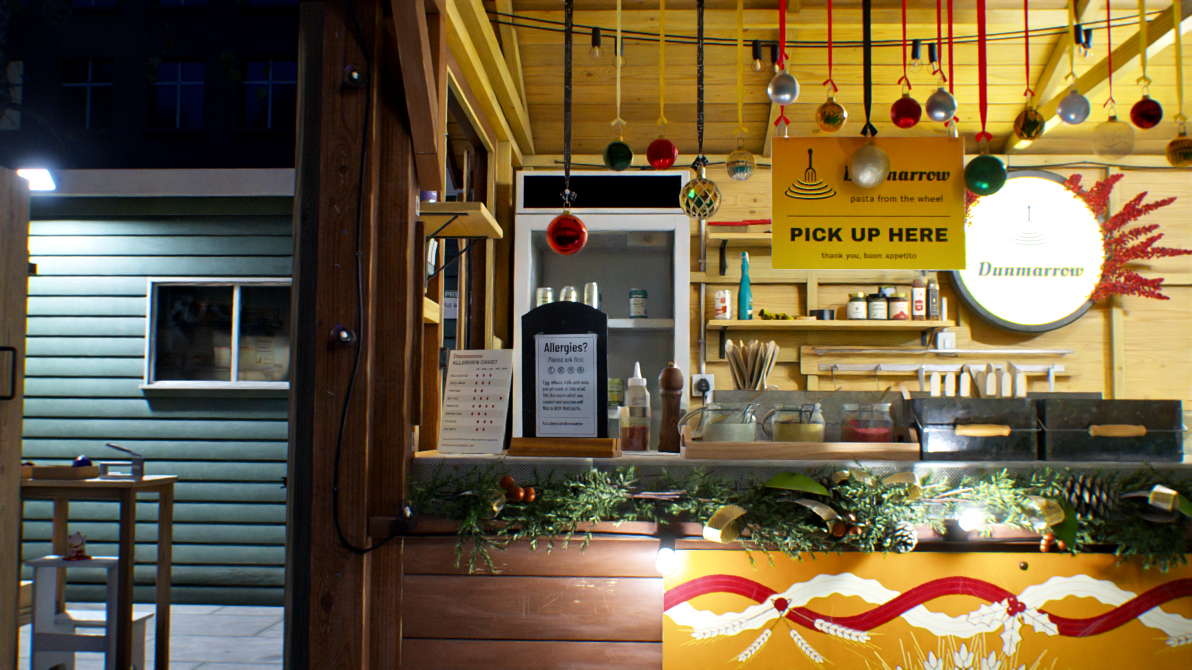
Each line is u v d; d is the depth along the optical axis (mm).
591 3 3864
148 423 6651
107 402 6669
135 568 6595
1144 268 4592
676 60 4130
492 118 3914
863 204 2254
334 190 2056
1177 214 4602
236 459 6615
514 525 2012
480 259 3768
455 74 3003
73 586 6601
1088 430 2108
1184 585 1991
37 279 6738
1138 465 2072
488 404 2273
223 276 6703
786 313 4456
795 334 4584
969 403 2135
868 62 2224
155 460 6642
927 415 2134
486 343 3735
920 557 2012
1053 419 2127
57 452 6659
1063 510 1931
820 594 2014
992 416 2132
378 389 2078
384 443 2071
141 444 6644
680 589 2024
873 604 2009
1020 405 2133
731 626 2016
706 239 4669
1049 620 1995
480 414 2274
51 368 6696
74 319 6712
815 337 4579
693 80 4234
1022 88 4231
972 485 2081
